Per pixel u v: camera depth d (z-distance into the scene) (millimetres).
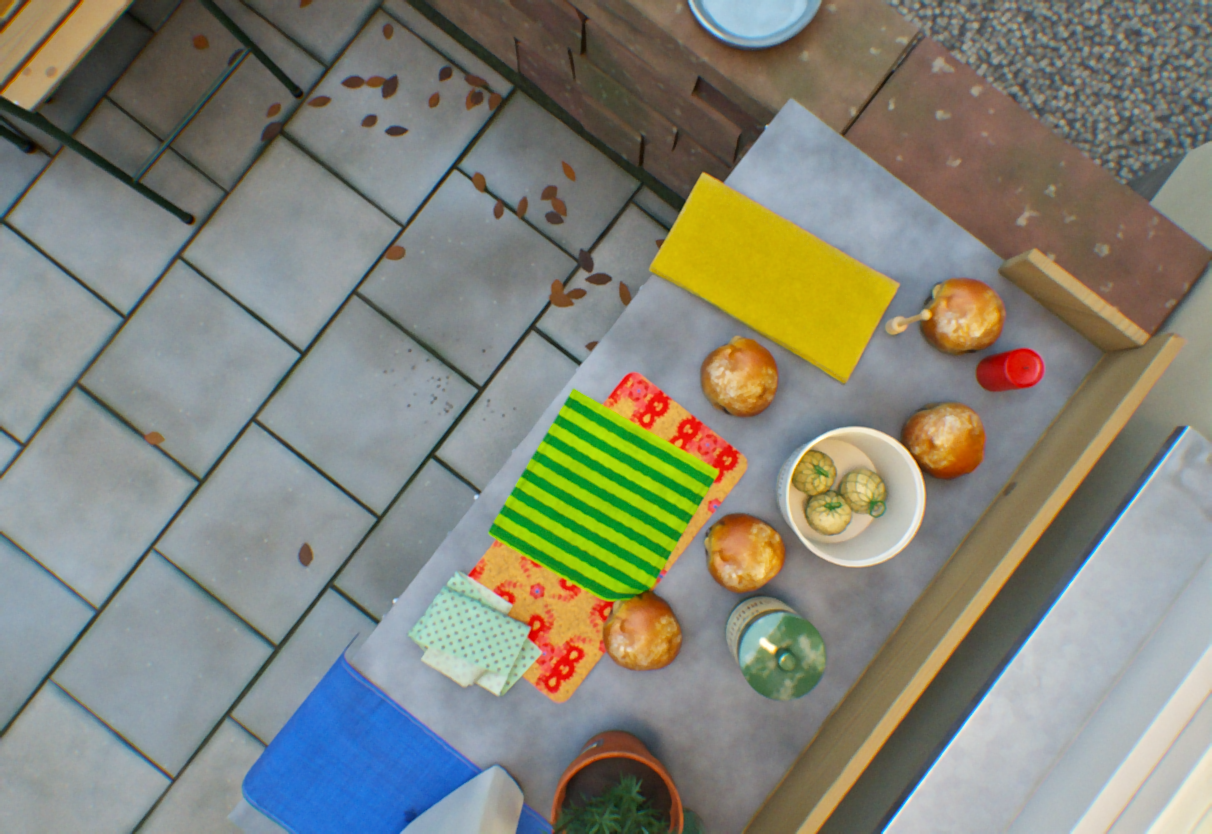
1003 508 974
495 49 1845
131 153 1894
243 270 1884
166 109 1898
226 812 1838
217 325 1880
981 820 885
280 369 1876
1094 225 1162
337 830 991
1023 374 945
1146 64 1912
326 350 1878
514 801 937
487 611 977
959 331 961
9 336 1879
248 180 1892
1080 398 993
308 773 992
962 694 999
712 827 993
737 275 1009
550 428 1010
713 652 1001
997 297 975
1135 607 894
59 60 1450
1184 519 897
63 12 1452
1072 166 1165
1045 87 1910
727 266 1009
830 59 1171
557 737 997
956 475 974
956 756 887
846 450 1007
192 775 1841
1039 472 957
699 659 1000
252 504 1864
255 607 1855
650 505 1004
